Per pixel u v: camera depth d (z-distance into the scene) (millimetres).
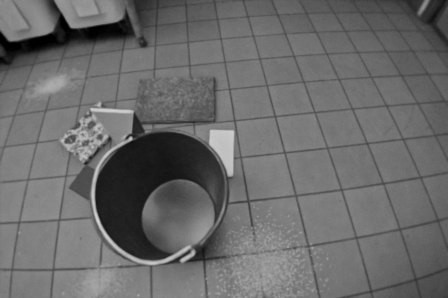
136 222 683
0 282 653
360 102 933
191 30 1157
